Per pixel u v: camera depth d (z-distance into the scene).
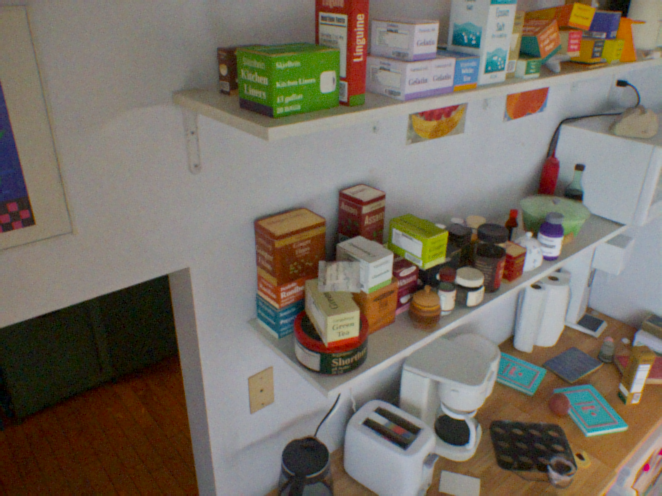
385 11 1.185
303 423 1.528
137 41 0.875
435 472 1.611
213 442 1.321
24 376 2.849
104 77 0.862
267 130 0.740
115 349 3.137
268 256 1.123
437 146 1.471
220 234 1.115
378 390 1.720
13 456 2.751
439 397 1.621
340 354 1.065
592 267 2.183
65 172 0.876
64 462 2.726
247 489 1.472
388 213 1.439
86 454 2.775
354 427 1.513
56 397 3.003
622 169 1.700
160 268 1.053
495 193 1.750
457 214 1.652
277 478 1.542
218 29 0.956
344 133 1.236
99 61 0.849
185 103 0.912
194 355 1.225
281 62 0.760
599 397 1.885
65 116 0.846
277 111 0.785
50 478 2.639
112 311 3.038
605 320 2.341
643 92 2.030
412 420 1.539
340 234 1.299
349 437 1.529
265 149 1.112
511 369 2.007
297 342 1.102
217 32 0.956
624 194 1.717
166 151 0.975
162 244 1.037
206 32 0.944
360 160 1.300
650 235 2.155
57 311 2.832
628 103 2.082
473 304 1.307
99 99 0.869
